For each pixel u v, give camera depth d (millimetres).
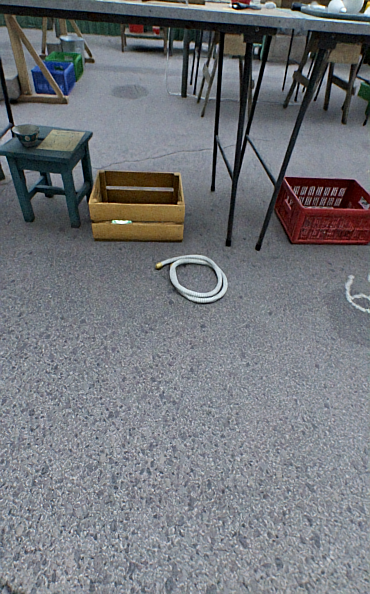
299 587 621
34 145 1261
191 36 5189
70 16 823
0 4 798
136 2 810
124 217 1291
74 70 3143
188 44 2793
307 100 1018
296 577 631
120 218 1293
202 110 2669
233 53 2407
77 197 1397
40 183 1484
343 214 1359
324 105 3110
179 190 1444
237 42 2364
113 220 1391
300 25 863
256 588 616
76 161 1336
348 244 1475
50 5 781
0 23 4908
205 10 808
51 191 1449
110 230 1325
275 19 830
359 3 918
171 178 1500
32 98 2630
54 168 1259
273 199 1238
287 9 1089
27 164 1261
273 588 618
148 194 1543
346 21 851
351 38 898
